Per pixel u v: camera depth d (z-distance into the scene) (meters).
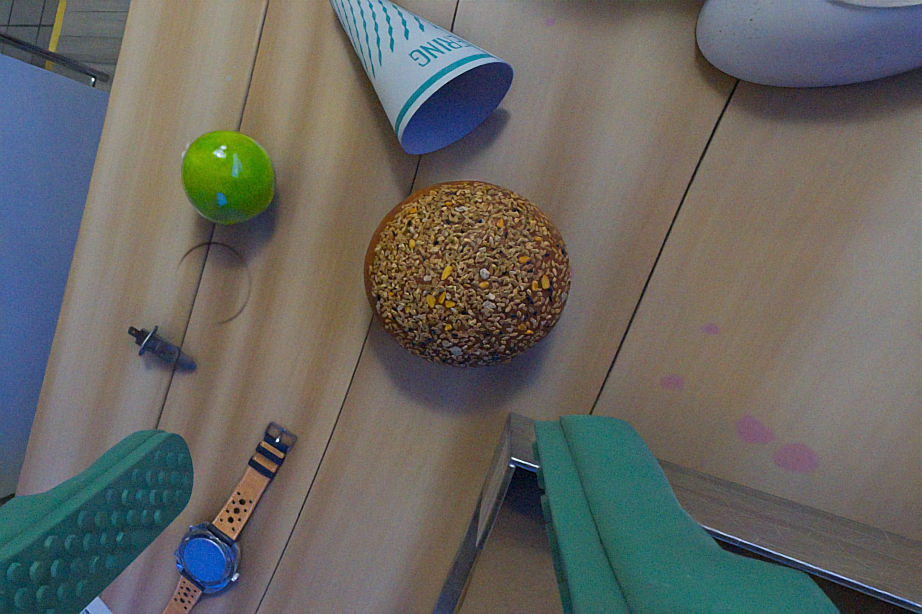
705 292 0.209
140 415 0.411
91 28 1.761
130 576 0.412
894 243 0.182
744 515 0.173
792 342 0.195
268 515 0.342
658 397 0.218
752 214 0.201
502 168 0.260
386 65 0.262
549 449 0.064
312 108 0.329
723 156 0.206
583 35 0.236
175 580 0.386
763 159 0.200
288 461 0.336
